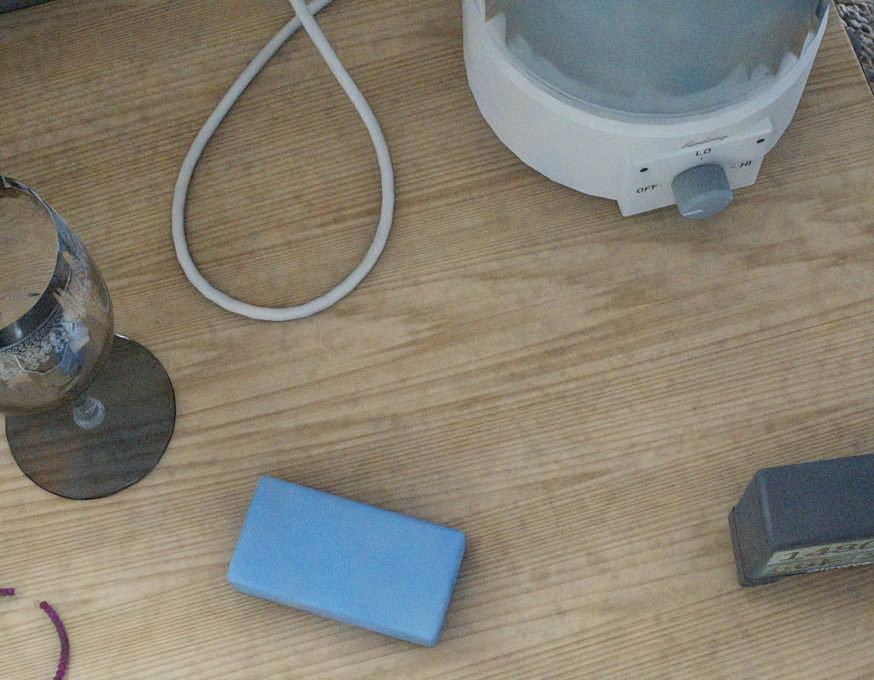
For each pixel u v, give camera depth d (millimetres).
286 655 694
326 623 698
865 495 629
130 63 800
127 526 717
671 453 719
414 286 752
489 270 753
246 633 698
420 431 727
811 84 782
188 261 754
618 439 722
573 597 698
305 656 694
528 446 723
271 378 739
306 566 685
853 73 783
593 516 710
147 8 811
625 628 693
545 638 692
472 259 756
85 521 718
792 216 757
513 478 718
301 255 759
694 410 726
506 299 748
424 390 734
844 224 755
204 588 706
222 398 736
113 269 761
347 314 748
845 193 761
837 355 732
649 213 760
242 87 787
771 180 764
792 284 745
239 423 732
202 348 745
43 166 781
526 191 767
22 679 694
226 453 727
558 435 724
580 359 736
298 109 787
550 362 736
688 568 701
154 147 783
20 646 699
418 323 745
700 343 737
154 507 719
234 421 732
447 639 694
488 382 734
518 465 720
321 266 757
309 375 738
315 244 761
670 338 738
